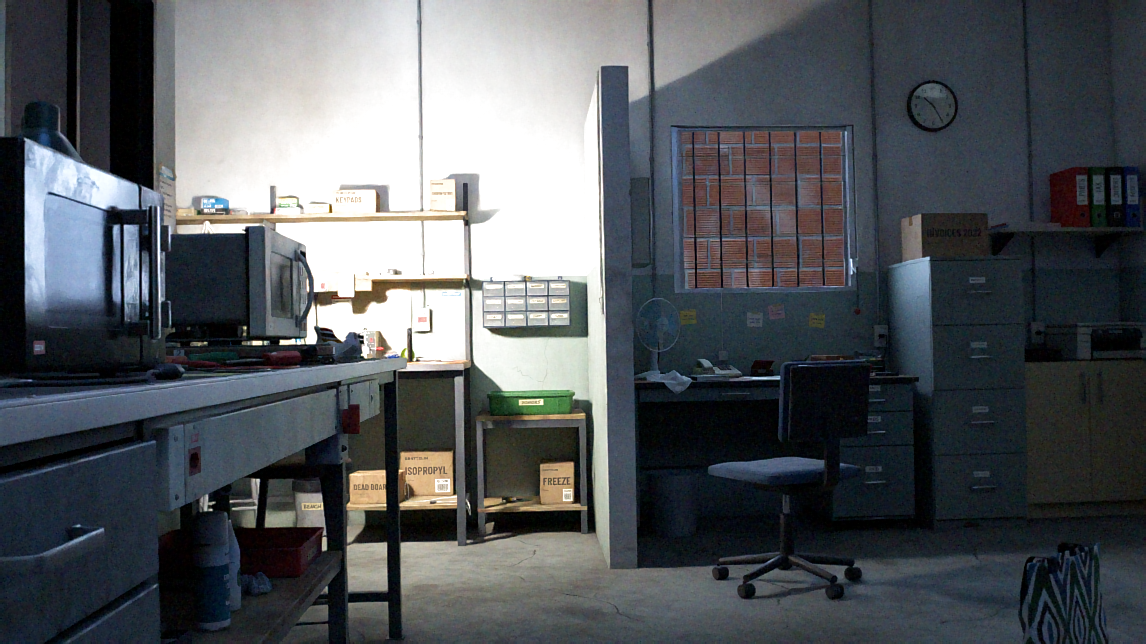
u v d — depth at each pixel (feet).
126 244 4.922
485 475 18.437
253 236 7.616
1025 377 17.615
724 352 18.715
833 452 12.652
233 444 4.816
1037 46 19.159
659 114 18.811
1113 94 19.171
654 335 17.558
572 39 18.764
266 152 18.479
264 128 18.485
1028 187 19.101
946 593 12.695
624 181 14.636
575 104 18.745
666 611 12.184
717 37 18.885
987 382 16.888
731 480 18.752
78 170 4.387
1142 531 16.252
